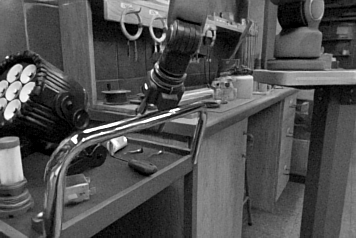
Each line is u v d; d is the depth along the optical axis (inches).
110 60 46.78
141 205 34.76
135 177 21.37
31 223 15.27
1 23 31.93
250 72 48.13
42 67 19.15
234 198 42.03
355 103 26.44
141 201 19.05
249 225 66.84
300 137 90.18
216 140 33.57
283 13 24.93
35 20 35.23
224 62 67.03
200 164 30.53
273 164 69.91
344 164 27.79
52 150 26.23
